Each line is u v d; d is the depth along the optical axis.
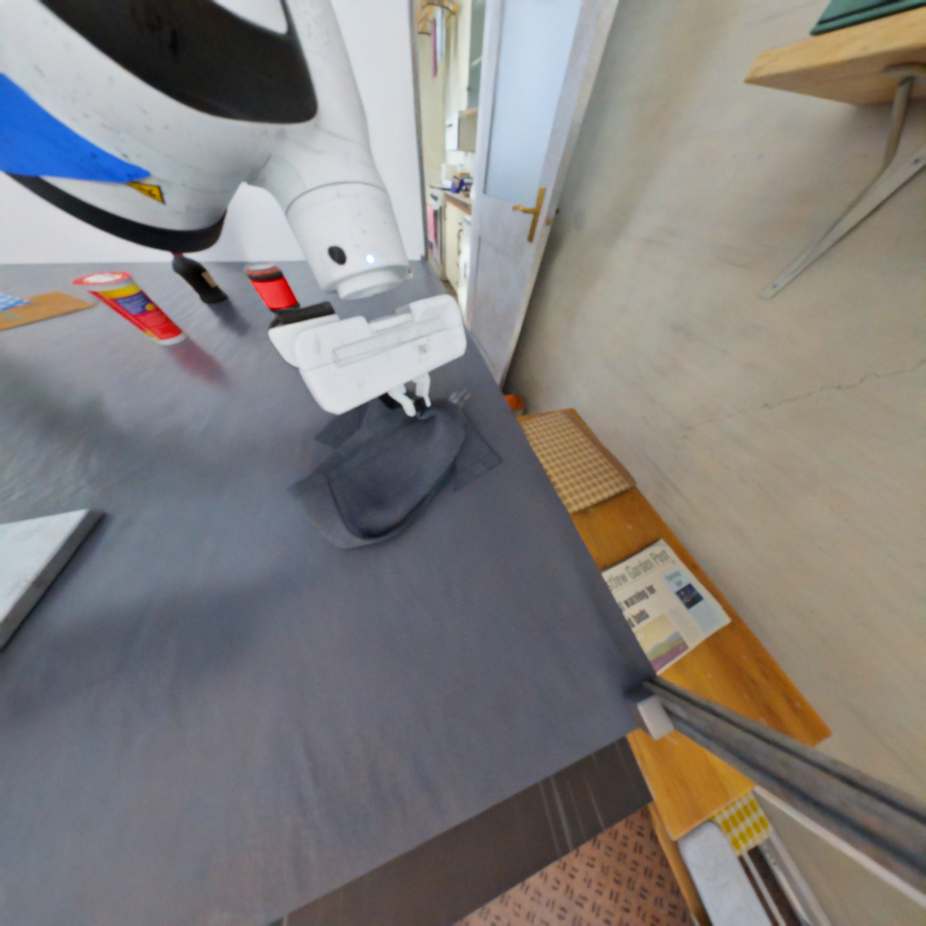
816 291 0.371
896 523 0.339
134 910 0.113
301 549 0.218
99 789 0.133
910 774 0.362
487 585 0.207
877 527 0.354
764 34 0.377
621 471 0.655
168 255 0.700
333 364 0.180
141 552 0.210
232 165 0.108
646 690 0.164
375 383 0.210
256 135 0.103
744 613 0.533
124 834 0.125
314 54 0.112
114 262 0.685
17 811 0.127
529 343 1.258
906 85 0.220
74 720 0.148
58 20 0.064
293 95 0.103
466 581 0.208
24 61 0.072
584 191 0.759
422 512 0.247
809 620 0.437
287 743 0.147
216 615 0.185
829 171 0.343
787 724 0.396
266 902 0.115
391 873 0.123
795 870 0.516
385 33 0.504
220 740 0.146
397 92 0.567
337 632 0.182
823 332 0.371
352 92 0.130
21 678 0.158
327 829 0.129
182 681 0.161
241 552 0.214
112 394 0.336
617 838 0.572
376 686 0.164
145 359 0.393
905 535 0.334
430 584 0.206
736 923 0.390
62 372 0.361
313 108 0.113
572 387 0.978
